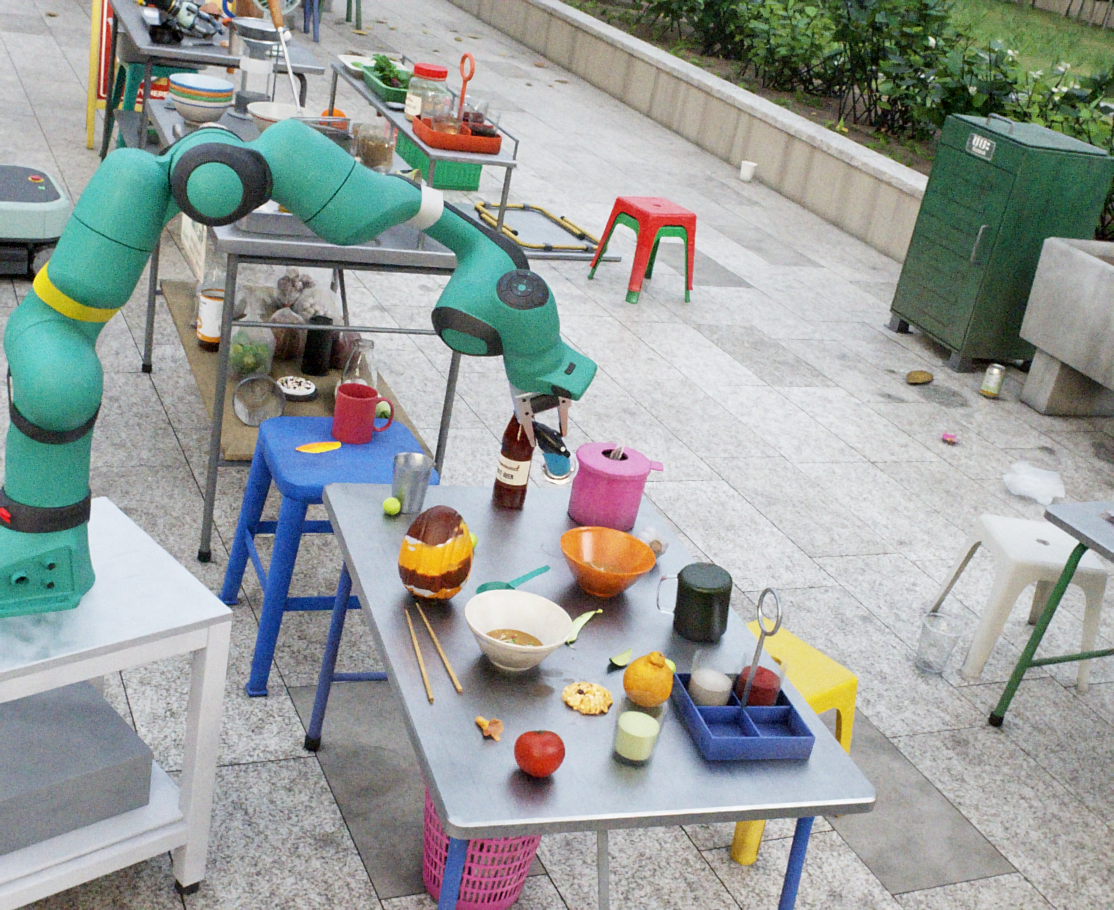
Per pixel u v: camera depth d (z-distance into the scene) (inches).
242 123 146.05
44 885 78.84
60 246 71.51
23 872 78.30
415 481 92.50
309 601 106.39
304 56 188.17
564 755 69.95
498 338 76.60
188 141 71.43
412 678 76.23
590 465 95.12
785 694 78.99
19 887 77.85
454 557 81.61
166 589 80.62
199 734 82.03
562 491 101.36
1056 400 203.60
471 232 78.37
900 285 227.95
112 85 217.05
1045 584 139.81
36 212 173.46
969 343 213.87
